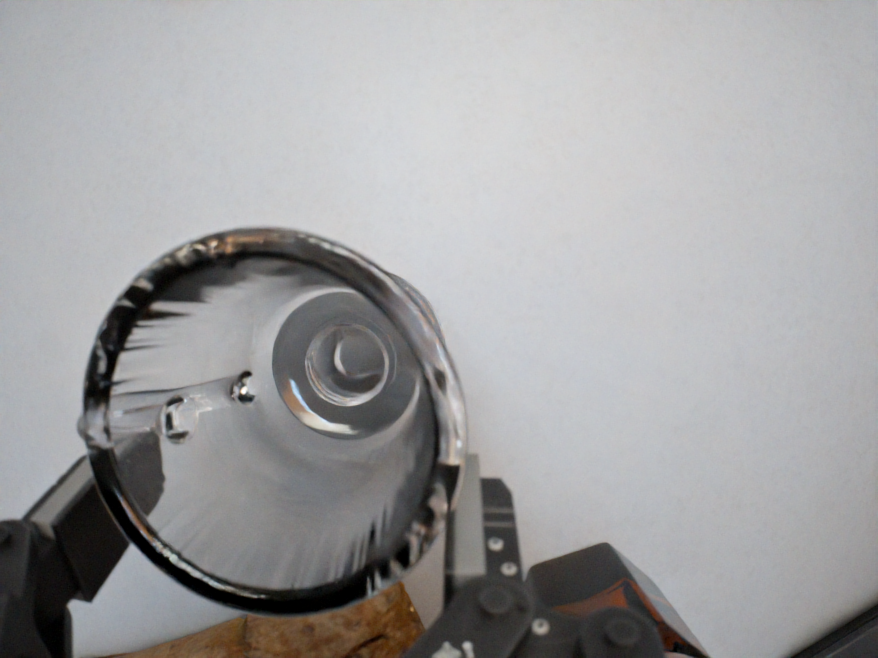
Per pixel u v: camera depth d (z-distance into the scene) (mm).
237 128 228
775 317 235
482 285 233
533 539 239
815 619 245
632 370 235
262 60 226
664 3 227
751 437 238
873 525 242
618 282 233
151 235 230
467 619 71
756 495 240
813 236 233
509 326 234
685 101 229
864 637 218
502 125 229
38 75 224
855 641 218
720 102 229
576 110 229
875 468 240
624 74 228
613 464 238
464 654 66
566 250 232
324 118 228
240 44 226
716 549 241
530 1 226
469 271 232
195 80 226
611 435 237
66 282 230
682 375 236
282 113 228
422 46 227
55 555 83
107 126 227
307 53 226
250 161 229
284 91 227
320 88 227
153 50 225
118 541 103
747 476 239
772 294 234
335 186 230
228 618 240
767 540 241
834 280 235
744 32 228
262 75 227
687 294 234
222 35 225
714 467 238
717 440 238
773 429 238
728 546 241
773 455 239
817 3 227
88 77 225
